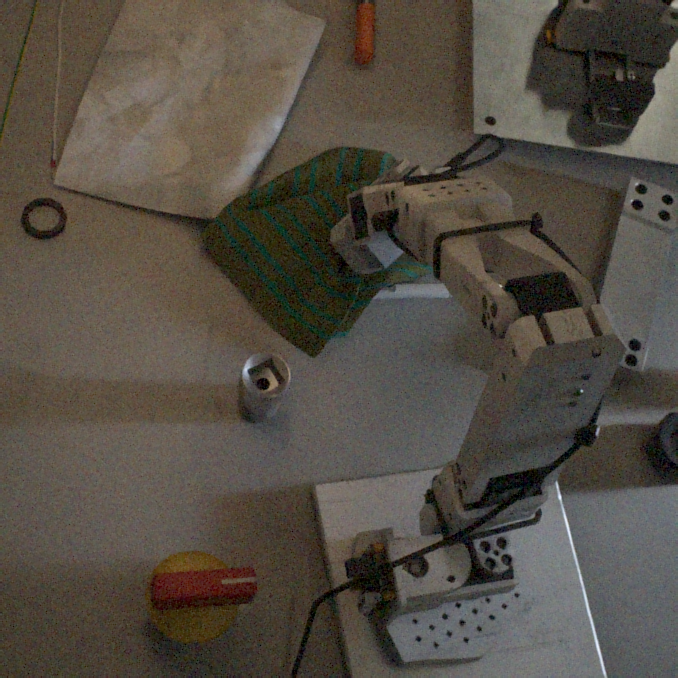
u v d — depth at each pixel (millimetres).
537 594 830
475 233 695
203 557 774
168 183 908
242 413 857
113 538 810
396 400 883
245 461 846
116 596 795
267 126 932
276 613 809
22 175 902
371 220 741
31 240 883
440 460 870
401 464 864
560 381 627
